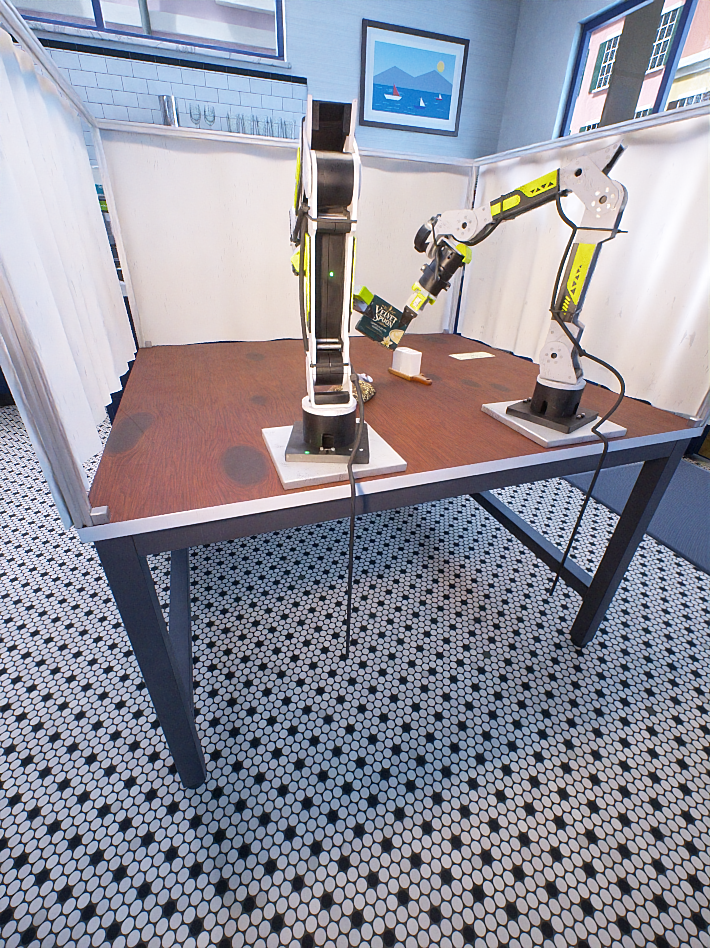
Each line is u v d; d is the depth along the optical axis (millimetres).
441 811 916
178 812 900
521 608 1434
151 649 694
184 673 945
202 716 1081
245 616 1369
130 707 1096
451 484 749
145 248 1289
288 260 1457
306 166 514
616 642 1322
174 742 833
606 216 696
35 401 454
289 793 937
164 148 1199
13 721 1056
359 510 704
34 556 1590
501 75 3426
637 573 1606
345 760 999
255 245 1388
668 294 968
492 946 742
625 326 1085
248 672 1194
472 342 1625
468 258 885
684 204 910
